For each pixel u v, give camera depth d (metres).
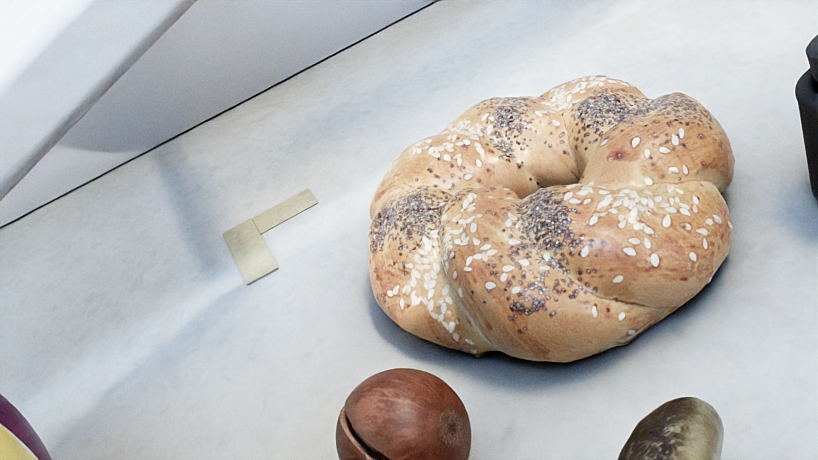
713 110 0.264
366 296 0.245
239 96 0.364
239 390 0.229
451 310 0.210
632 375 0.194
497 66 0.326
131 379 0.245
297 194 0.298
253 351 0.240
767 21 0.293
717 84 0.274
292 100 0.354
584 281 0.196
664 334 0.201
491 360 0.212
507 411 0.197
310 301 0.251
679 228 0.200
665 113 0.224
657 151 0.215
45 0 0.206
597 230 0.198
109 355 0.257
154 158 0.350
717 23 0.302
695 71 0.283
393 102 0.328
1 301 0.298
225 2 0.355
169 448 0.219
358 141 0.314
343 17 0.373
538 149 0.238
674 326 0.202
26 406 0.248
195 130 0.359
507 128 0.243
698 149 0.217
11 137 0.198
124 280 0.287
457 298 0.210
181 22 0.350
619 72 0.297
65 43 0.197
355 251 0.263
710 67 0.282
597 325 0.193
